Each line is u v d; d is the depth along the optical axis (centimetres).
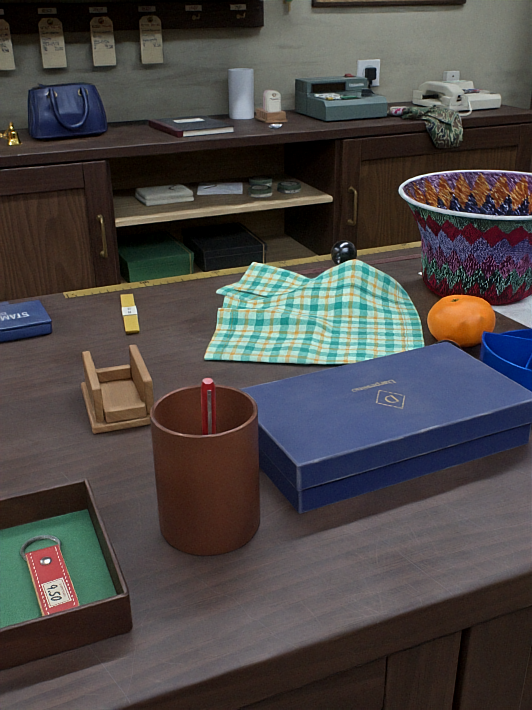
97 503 58.4
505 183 101.3
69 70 225.1
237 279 102.5
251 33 241.2
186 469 49.8
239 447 50.1
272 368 78.7
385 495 59.0
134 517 56.8
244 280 98.2
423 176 99.9
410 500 58.4
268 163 259.5
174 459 49.9
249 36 241.3
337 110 230.0
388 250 113.0
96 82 229.2
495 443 63.5
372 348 81.4
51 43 216.1
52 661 44.7
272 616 47.8
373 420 60.2
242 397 53.9
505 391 64.3
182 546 52.8
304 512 57.1
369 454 57.3
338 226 235.9
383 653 48.8
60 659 44.9
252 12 236.8
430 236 91.4
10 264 201.5
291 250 254.1
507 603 51.8
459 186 102.0
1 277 201.9
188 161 248.6
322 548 53.5
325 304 90.5
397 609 48.3
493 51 276.8
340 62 256.2
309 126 224.7
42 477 61.5
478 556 52.6
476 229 85.4
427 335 85.7
